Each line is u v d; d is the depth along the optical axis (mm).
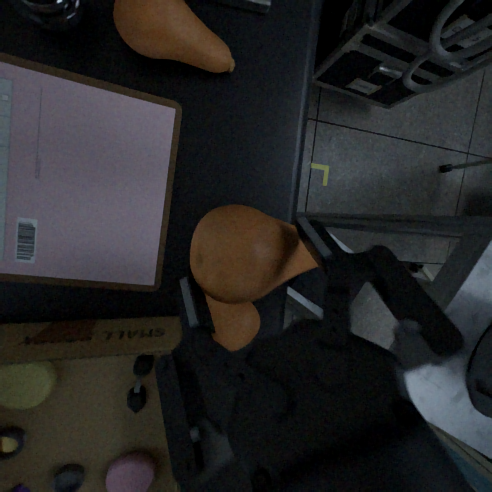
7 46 254
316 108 1246
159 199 310
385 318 1565
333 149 1303
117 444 342
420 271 1580
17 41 256
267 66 322
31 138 268
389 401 103
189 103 305
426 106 1407
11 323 292
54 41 263
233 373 123
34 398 291
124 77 284
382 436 85
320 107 1250
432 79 989
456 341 104
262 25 313
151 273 320
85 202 290
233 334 294
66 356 235
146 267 318
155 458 360
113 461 344
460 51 745
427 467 79
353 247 1425
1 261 278
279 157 344
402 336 119
